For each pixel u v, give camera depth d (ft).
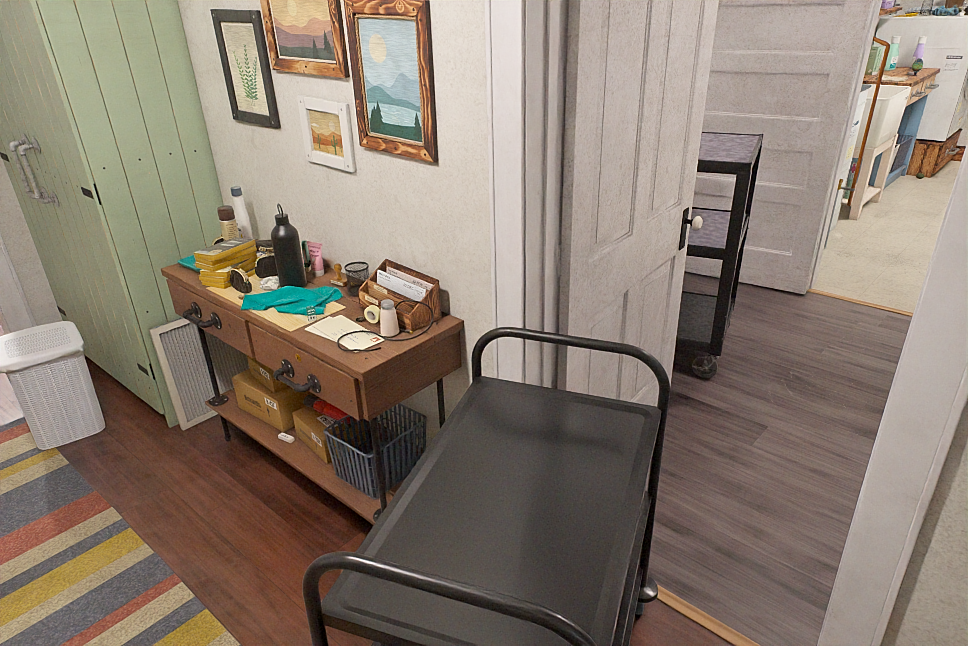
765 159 12.813
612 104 6.310
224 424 9.600
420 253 7.116
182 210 9.265
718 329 10.344
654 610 7.004
